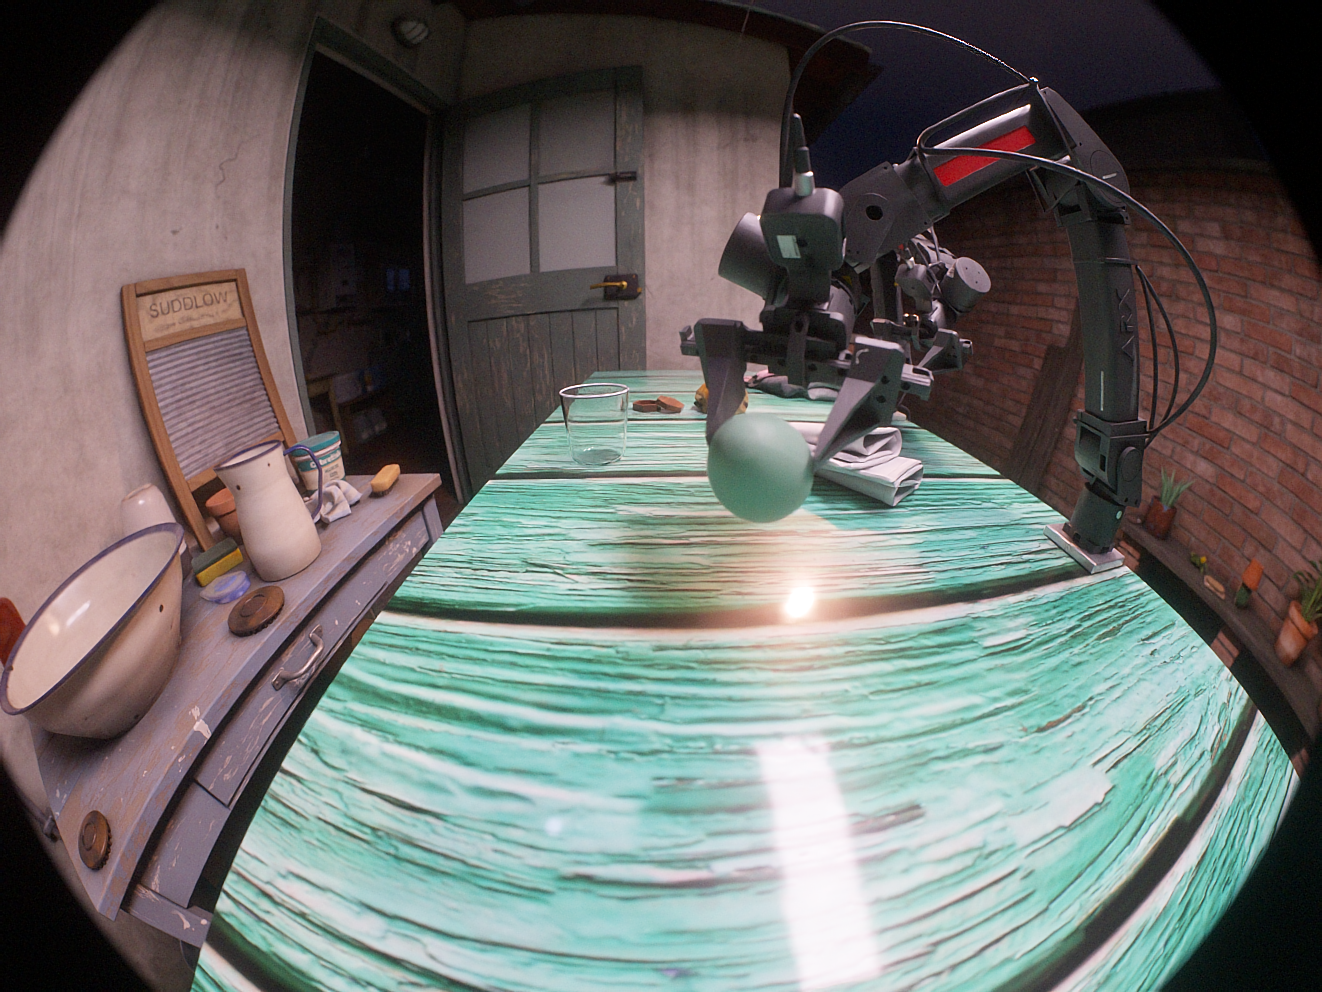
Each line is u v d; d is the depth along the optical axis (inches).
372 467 100.78
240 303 19.22
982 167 6.43
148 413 11.32
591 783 5.68
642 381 41.25
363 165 100.48
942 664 7.41
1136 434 7.19
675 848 4.60
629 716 7.02
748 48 38.37
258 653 10.86
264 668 11.59
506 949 2.83
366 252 122.01
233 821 11.39
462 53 37.18
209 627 10.93
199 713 6.93
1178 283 16.30
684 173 51.55
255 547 13.91
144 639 5.72
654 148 49.53
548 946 2.99
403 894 3.22
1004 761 4.74
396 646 8.23
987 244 61.53
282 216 21.34
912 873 3.49
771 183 51.46
